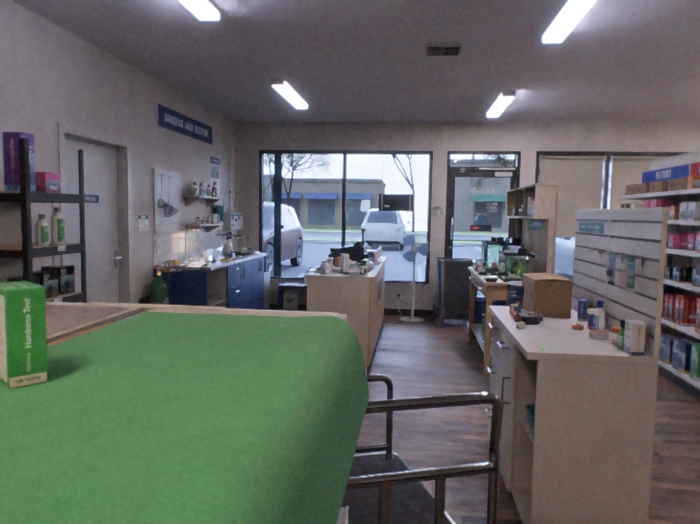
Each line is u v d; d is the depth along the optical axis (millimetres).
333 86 5693
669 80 5209
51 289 3408
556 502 2276
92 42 4340
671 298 5121
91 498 378
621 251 2550
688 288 4767
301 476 519
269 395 588
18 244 3428
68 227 4267
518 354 2660
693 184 4778
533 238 5675
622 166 7512
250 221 8116
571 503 2269
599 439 2235
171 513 356
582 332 2636
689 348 4669
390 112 7080
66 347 798
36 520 352
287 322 1002
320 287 4916
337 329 962
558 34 3764
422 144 7745
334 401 730
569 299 3001
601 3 3375
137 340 848
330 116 7446
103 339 851
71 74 4127
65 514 358
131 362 725
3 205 3479
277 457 485
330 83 5565
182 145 6128
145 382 641
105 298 4810
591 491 2256
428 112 7035
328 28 3916
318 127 7890
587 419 2234
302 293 8116
